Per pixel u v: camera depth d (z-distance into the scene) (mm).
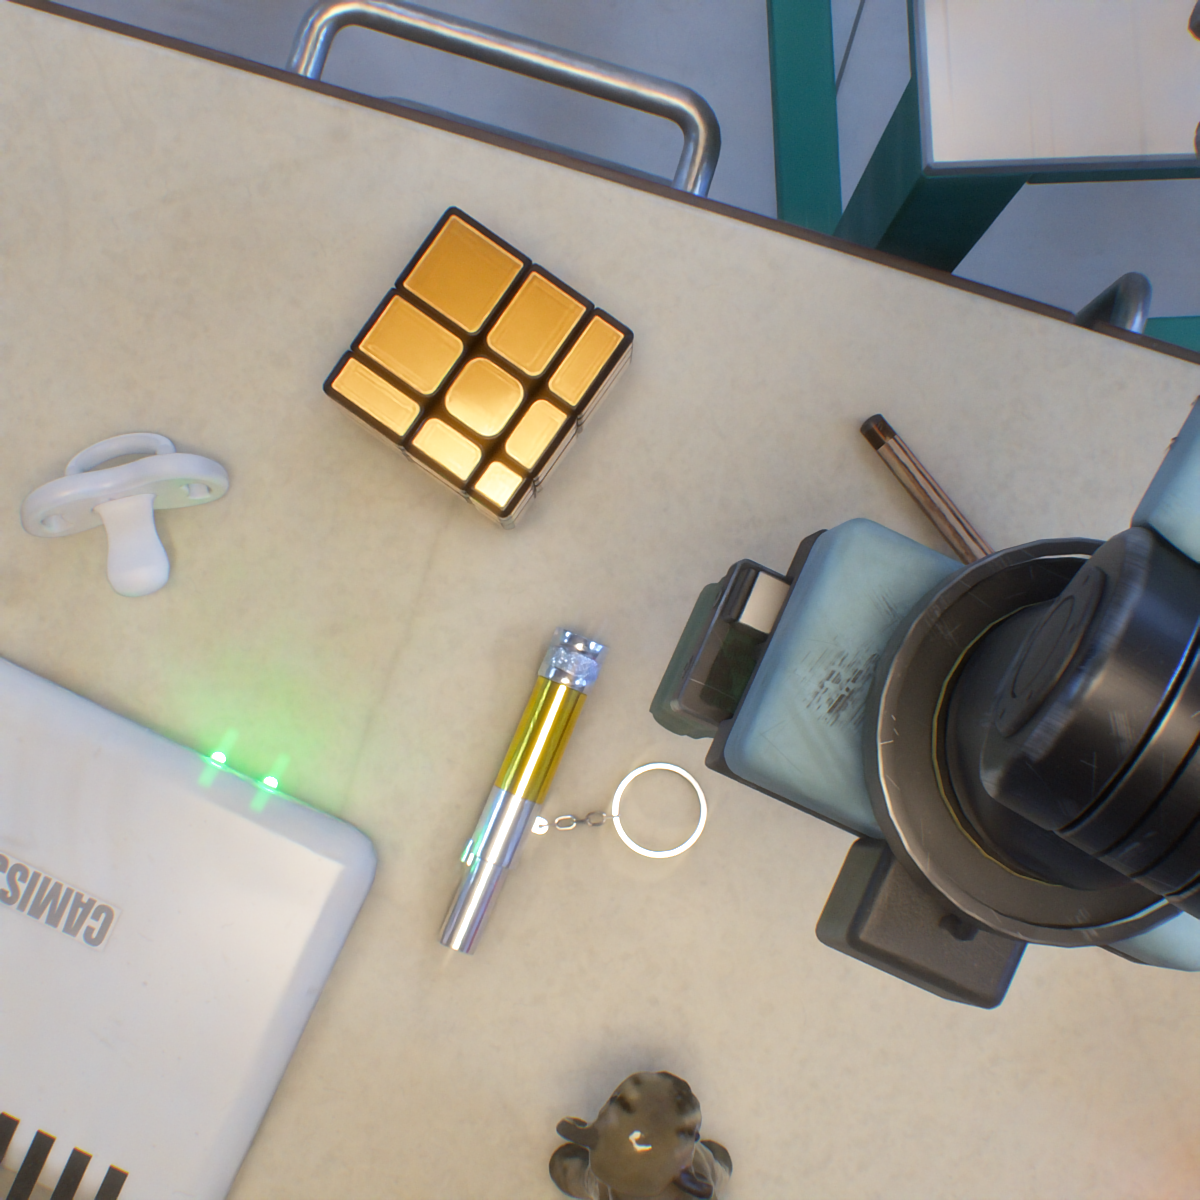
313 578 850
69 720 820
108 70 854
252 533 850
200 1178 816
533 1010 846
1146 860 469
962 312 851
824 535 588
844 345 851
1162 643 458
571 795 848
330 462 851
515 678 849
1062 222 1705
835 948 601
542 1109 845
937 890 540
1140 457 850
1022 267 1704
